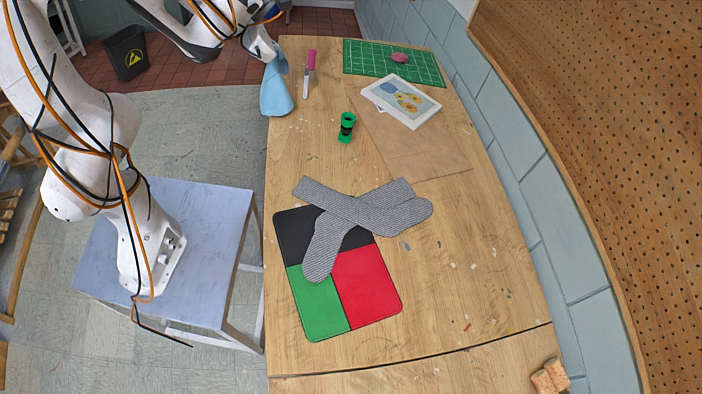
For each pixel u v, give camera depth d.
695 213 0.335
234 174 1.690
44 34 0.222
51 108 0.215
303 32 2.745
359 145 0.936
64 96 0.281
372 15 2.515
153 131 1.758
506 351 0.646
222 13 0.493
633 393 0.422
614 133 0.519
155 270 0.582
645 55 0.407
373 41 1.344
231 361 1.147
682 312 0.341
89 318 1.057
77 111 0.316
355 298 0.668
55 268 1.121
